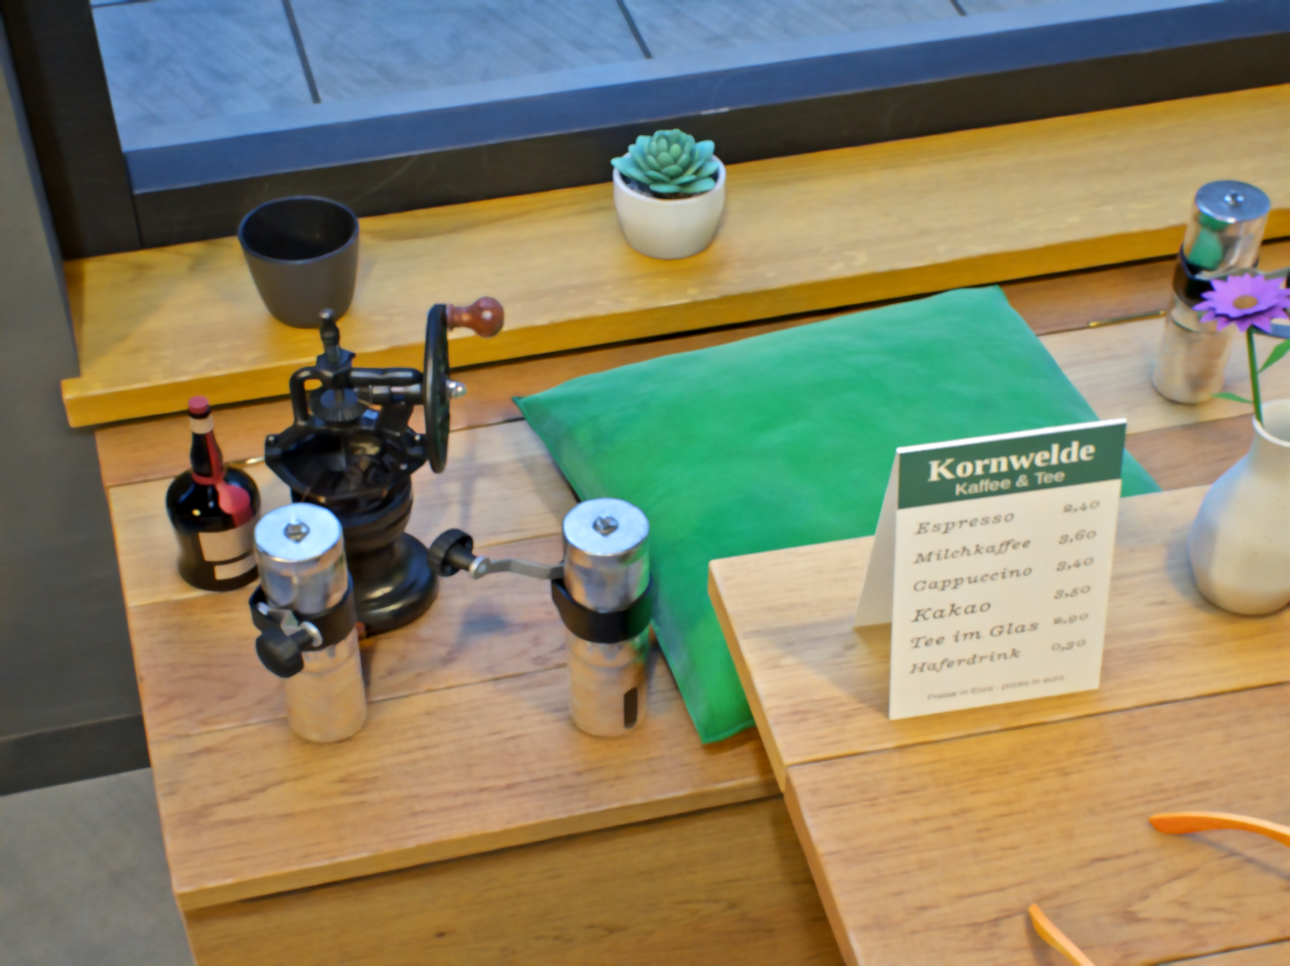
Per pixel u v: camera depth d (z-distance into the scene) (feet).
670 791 4.733
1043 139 6.164
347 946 4.984
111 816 6.483
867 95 6.025
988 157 6.102
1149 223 5.890
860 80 6.040
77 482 5.685
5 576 5.865
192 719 4.874
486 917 5.036
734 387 5.153
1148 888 3.426
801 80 6.040
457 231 5.859
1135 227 5.877
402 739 4.834
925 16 9.590
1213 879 3.439
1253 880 3.437
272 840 4.638
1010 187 6.003
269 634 4.231
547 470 5.445
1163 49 6.164
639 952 5.306
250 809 4.696
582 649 4.629
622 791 4.733
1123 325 5.847
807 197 5.969
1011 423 5.090
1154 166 6.073
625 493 5.023
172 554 5.236
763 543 4.836
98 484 5.708
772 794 4.816
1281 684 3.738
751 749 4.816
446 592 5.150
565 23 9.541
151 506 5.352
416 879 4.860
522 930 5.112
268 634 4.234
